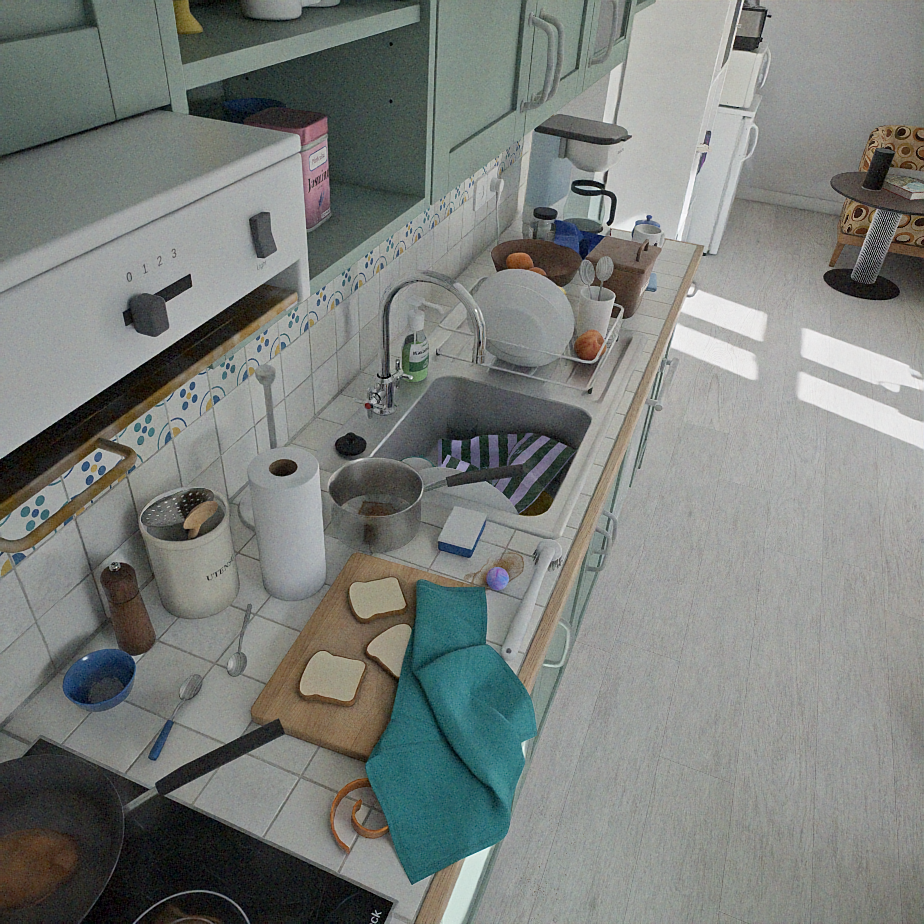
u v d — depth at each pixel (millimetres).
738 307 4217
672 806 1916
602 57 1617
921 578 2609
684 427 3256
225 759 912
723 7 3283
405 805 937
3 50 424
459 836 920
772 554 2663
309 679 1052
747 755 2040
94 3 470
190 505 992
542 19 1254
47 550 997
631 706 2142
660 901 1736
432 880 881
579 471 1496
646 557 2618
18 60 434
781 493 2935
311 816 931
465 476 1308
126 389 454
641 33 3450
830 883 1788
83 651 1104
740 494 2917
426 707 1030
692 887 1764
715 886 1769
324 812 936
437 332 1911
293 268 564
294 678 1063
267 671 1094
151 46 520
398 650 1099
